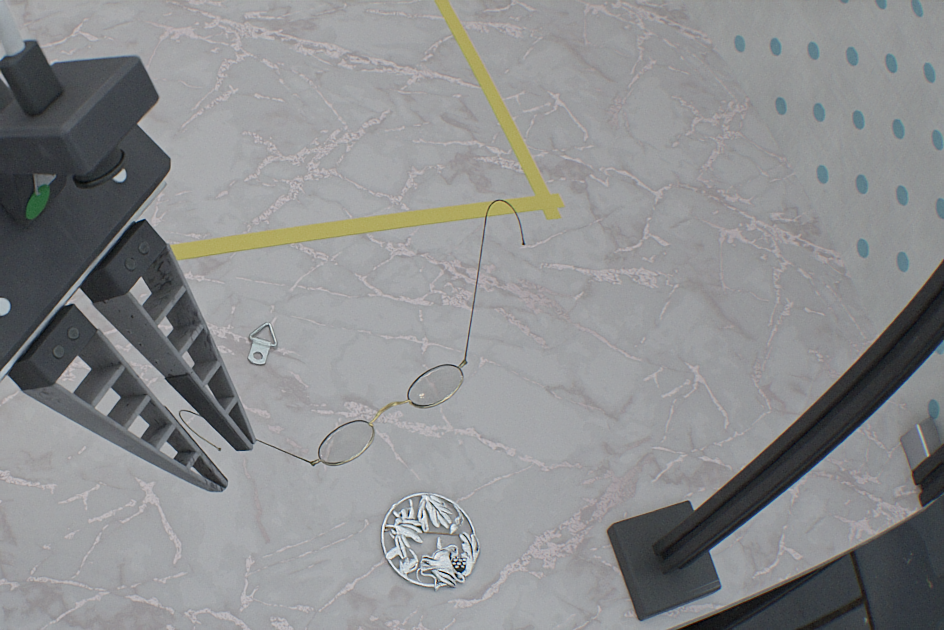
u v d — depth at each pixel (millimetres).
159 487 571
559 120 743
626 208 708
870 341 680
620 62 788
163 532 559
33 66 266
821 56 681
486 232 682
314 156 698
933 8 504
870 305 688
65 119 263
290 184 684
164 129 697
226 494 573
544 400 623
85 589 539
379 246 666
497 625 550
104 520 559
